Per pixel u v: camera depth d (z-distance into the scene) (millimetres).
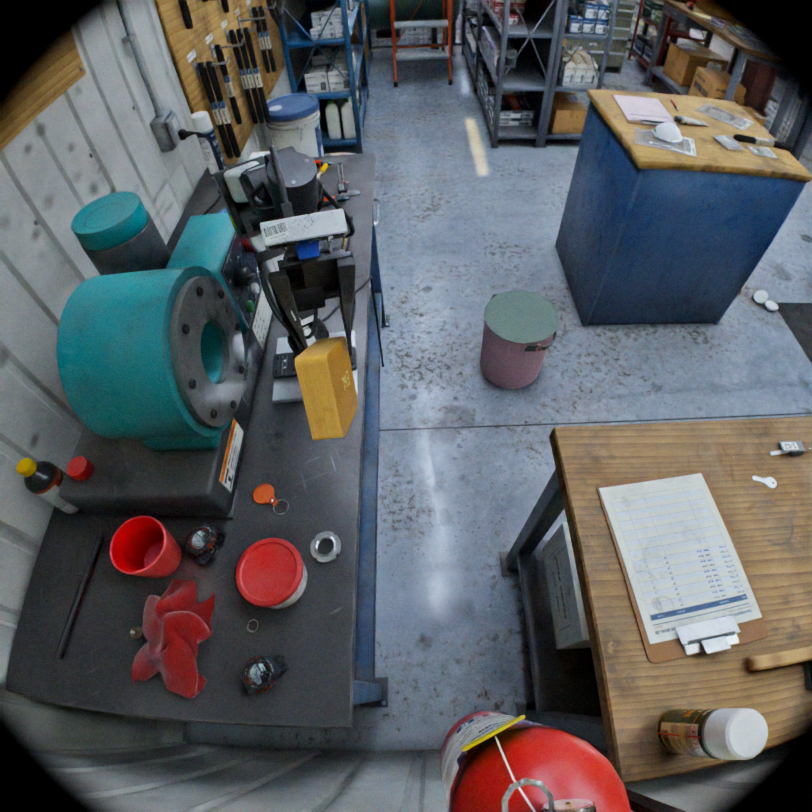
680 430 892
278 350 1089
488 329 1870
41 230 893
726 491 813
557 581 1272
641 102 1819
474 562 1639
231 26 1838
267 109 2112
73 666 714
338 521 857
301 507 875
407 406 2036
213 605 770
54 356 936
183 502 793
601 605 716
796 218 2812
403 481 1830
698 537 763
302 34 2809
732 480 825
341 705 684
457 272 2534
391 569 1637
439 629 1516
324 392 499
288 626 754
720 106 1845
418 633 1512
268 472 921
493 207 2883
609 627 696
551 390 2054
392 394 2077
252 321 1010
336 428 514
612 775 263
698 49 3566
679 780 651
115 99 1105
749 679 631
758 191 1596
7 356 810
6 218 780
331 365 500
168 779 739
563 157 3245
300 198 503
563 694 1203
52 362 930
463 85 4108
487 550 1662
